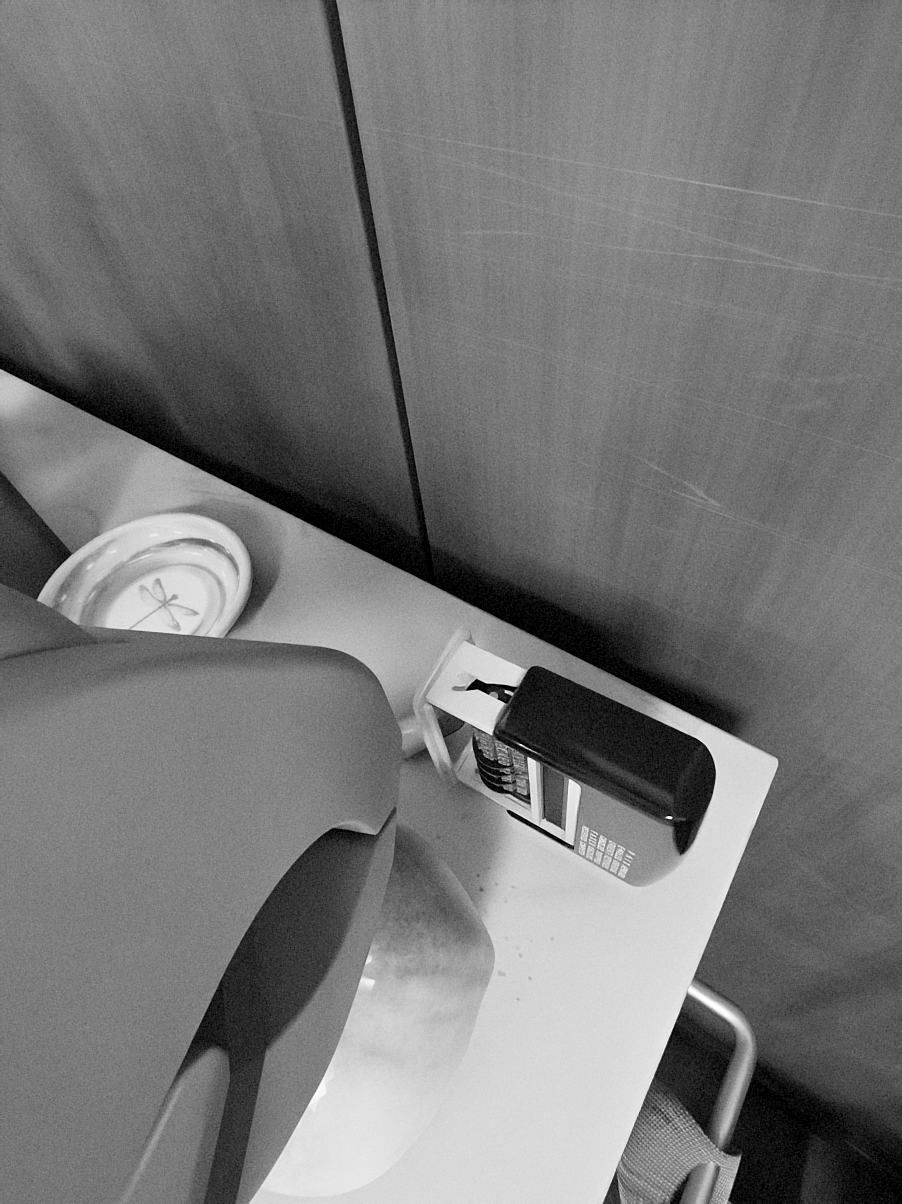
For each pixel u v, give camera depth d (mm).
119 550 304
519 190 170
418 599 293
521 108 155
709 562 226
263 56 185
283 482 375
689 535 222
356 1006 138
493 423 239
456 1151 176
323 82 180
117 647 57
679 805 151
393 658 275
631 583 258
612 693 257
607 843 188
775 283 150
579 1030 191
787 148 131
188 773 56
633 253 164
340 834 117
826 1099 673
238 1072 63
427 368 238
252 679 65
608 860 202
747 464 189
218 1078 63
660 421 196
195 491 349
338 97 181
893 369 149
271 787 69
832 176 130
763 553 209
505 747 191
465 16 148
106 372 409
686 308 167
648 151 146
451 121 167
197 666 57
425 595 295
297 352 277
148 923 52
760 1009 578
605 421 208
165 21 196
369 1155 137
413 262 207
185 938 57
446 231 192
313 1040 84
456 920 155
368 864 109
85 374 432
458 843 226
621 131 146
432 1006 145
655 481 214
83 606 290
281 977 86
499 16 144
